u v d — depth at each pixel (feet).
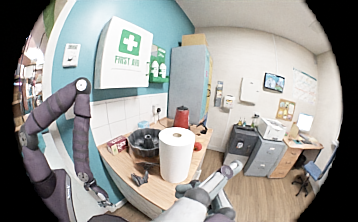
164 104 3.700
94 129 1.449
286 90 3.196
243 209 1.564
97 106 1.488
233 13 2.827
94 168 1.359
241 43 4.159
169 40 3.215
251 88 4.241
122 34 1.222
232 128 5.298
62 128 0.803
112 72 1.311
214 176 0.224
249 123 4.815
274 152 2.630
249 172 3.339
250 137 3.763
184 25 3.966
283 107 3.438
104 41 1.025
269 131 3.064
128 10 1.368
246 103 4.772
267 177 2.704
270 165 2.705
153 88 3.033
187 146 0.989
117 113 1.964
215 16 3.574
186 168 1.112
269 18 1.772
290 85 2.954
